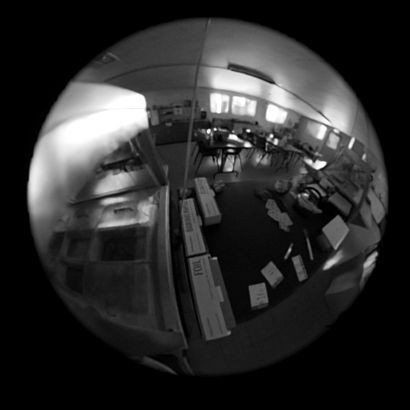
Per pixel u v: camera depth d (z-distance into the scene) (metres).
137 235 0.430
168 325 0.156
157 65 0.959
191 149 3.470
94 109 0.058
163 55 0.686
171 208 0.568
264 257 0.462
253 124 4.142
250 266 0.434
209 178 2.206
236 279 0.394
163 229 0.378
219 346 0.410
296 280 0.350
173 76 1.676
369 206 0.523
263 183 0.921
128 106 0.136
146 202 0.499
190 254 0.395
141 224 0.404
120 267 0.264
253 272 0.412
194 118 3.916
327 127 3.108
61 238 0.357
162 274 0.263
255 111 4.129
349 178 1.032
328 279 0.688
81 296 0.124
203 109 3.593
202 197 0.631
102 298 0.166
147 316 0.174
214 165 2.634
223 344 0.426
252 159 3.079
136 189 0.550
